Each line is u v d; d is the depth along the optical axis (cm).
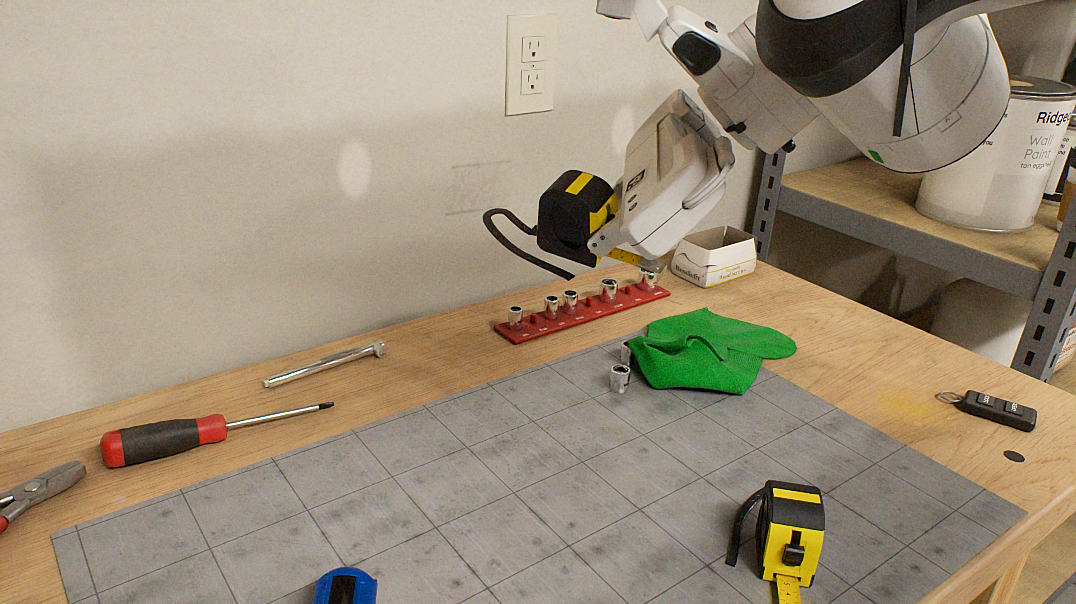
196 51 74.0
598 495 69.1
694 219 53.7
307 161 84.6
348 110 85.2
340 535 63.3
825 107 46.3
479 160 98.0
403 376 85.4
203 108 76.3
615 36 103.4
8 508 63.0
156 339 82.2
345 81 83.7
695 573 61.4
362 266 93.7
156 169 75.9
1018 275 101.2
